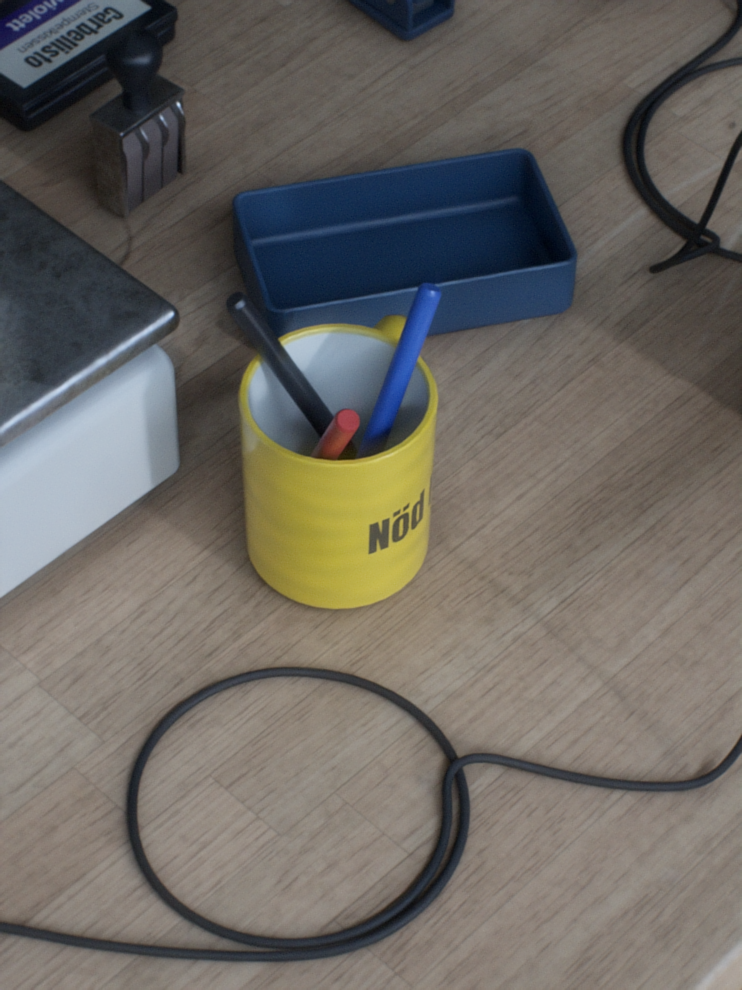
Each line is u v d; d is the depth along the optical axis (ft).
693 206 4.045
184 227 3.994
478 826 3.240
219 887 3.173
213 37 4.317
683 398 3.758
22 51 4.178
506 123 4.176
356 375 3.459
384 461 3.247
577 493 3.628
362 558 3.383
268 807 3.255
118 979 3.082
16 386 3.255
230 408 3.730
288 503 3.315
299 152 4.119
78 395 3.291
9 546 3.362
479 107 4.203
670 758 3.317
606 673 3.410
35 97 4.102
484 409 3.737
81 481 3.405
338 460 3.460
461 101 4.212
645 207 4.042
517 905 3.162
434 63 4.279
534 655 3.428
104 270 3.403
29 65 4.154
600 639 3.449
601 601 3.494
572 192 4.063
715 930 3.142
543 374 3.787
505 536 3.571
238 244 3.875
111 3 4.268
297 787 3.277
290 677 3.397
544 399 3.752
